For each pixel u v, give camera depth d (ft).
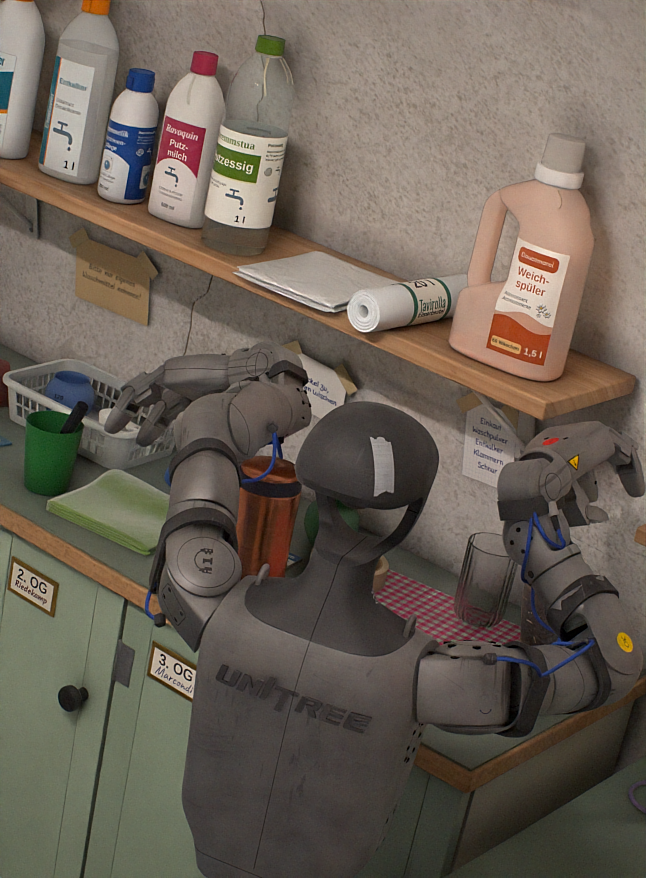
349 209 7.967
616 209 7.000
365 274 7.692
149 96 7.984
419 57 7.179
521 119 7.039
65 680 7.996
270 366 6.750
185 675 7.541
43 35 8.297
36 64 8.308
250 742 5.772
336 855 5.807
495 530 8.032
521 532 6.219
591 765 7.641
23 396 8.712
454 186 7.508
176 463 6.165
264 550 7.394
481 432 7.910
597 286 7.270
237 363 6.814
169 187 7.910
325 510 5.838
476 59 6.970
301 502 8.595
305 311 7.384
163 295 8.904
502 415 7.811
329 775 5.711
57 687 8.035
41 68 8.863
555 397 6.858
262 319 8.544
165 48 8.201
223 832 5.926
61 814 8.169
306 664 5.643
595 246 7.173
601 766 7.731
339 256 7.986
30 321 9.555
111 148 8.017
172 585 5.866
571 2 6.395
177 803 7.712
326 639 5.629
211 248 7.736
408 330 7.241
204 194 7.890
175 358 6.921
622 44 6.394
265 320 8.534
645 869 6.917
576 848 6.971
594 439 6.415
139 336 9.076
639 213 6.931
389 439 5.482
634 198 6.903
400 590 7.939
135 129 7.967
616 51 6.442
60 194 8.090
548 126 6.969
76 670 7.943
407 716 5.639
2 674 8.243
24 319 9.579
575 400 6.952
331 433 5.493
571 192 6.804
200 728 5.846
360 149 7.747
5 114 8.347
